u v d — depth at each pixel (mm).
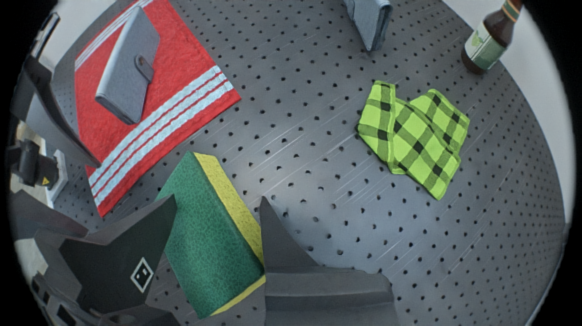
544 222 248
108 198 311
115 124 336
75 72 387
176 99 333
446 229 273
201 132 323
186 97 333
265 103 324
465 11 321
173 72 345
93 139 336
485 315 234
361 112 313
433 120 298
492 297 240
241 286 103
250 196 301
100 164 98
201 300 114
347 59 331
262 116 321
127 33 262
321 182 298
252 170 307
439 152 292
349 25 345
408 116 295
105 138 333
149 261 97
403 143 292
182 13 382
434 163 289
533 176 270
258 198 299
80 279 52
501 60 316
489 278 249
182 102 331
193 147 319
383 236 279
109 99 241
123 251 80
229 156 313
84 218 311
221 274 109
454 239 269
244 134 317
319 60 333
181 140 319
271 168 306
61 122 89
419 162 285
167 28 372
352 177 297
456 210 277
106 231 79
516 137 288
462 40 332
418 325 249
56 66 423
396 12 349
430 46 330
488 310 235
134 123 305
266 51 343
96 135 337
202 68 341
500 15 179
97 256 64
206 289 113
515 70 291
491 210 271
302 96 323
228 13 369
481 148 290
